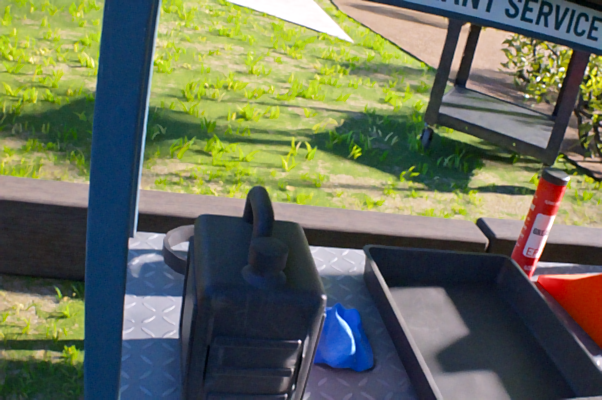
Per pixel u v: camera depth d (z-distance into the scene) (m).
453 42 2.407
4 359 1.088
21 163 1.825
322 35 4.491
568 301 1.145
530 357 0.988
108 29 0.430
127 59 0.442
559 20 0.490
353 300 1.055
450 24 2.386
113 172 0.479
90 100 2.427
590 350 1.040
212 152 2.183
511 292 1.147
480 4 0.472
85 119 2.238
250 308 0.659
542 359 0.988
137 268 1.012
